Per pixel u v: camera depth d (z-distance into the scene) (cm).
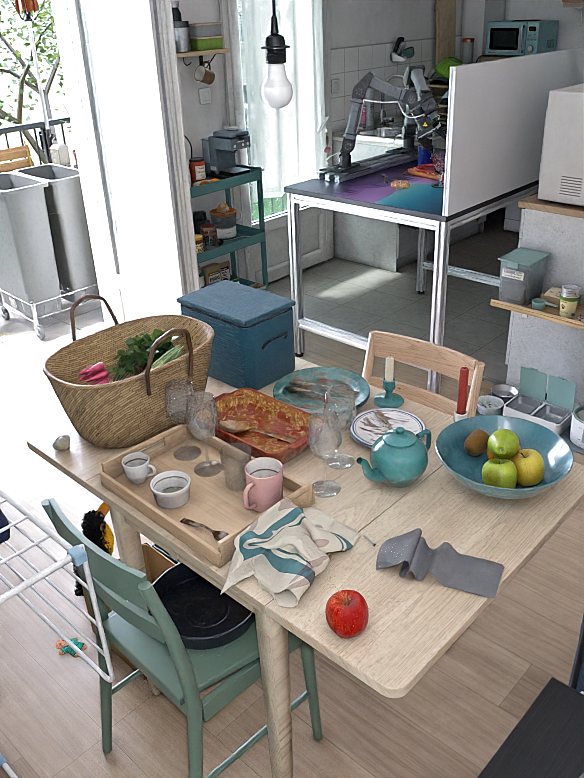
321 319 436.9
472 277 435.6
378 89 344.8
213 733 193.0
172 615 170.1
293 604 133.0
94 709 200.8
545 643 215.3
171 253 348.7
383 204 315.5
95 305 471.4
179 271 349.9
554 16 551.6
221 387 209.0
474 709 196.3
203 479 168.4
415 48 536.2
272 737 161.5
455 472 154.6
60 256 432.0
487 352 389.3
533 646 214.5
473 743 187.3
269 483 152.6
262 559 143.2
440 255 305.9
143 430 181.6
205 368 191.7
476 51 571.2
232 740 190.9
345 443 180.7
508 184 325.8
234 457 175.0
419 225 307.4
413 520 153.4
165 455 177.9
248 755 186.9
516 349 346.6
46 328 441.1
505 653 212.7
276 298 208.6
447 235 303.1
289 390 200.8
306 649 172.1
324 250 524.9
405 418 186.2
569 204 309.9
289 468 172.1
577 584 236.1
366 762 183.9
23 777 183.0
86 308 467.4
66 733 194.2
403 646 123.9
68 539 144.2
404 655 122.2
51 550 260.9
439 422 187.8
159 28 301.8
